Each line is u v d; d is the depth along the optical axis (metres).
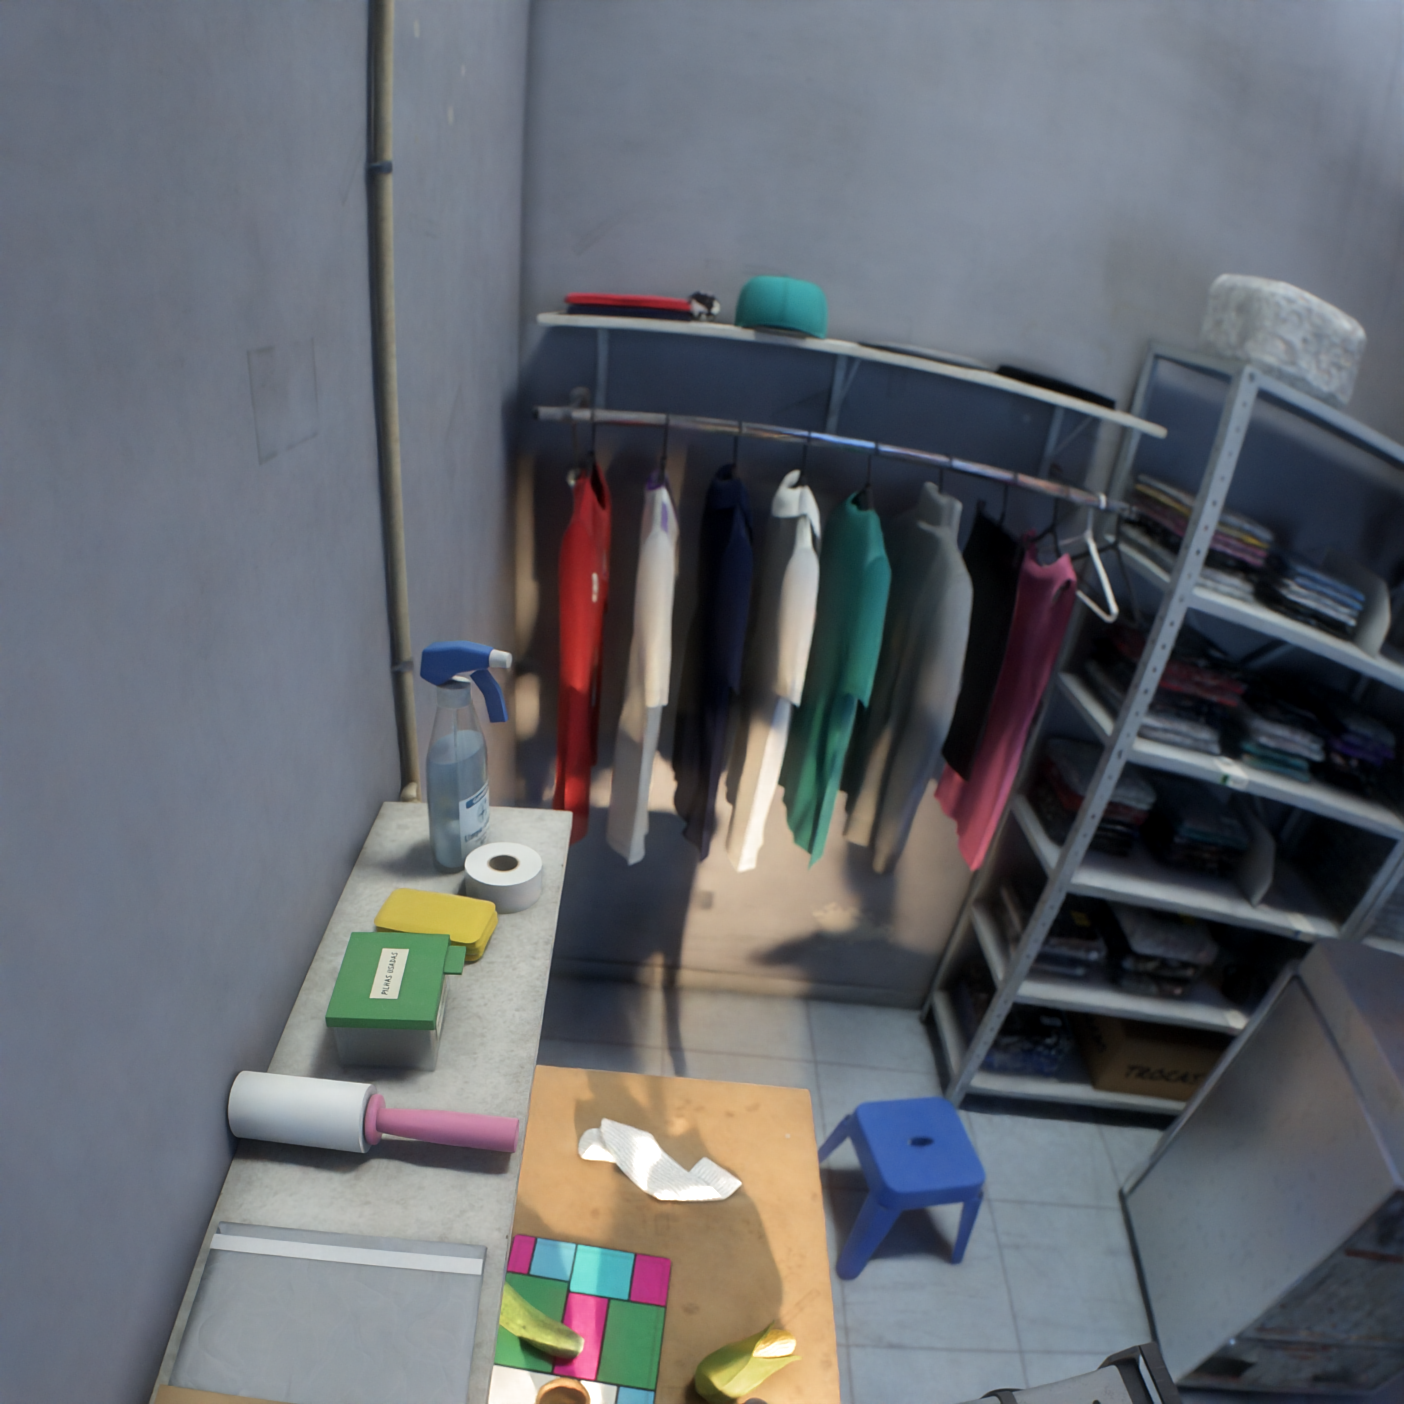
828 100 0.944
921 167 1.024
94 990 0.437
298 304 0.494
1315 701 1.603
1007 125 0.906
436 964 0.708
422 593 1.021
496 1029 0.748
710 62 0.910
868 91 0.913
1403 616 1.439
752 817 1.683
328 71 0.383
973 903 2.320
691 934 2.580
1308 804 1.543
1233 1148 1.751
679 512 1.670
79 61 0.182
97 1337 0.462
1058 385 1.150
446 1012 0.759
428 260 0.756
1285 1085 1.581
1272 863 1.751
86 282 0.274
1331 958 1.473
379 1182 0.644
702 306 1.250
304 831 0.737
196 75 0.260
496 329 1.182
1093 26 0.666
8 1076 0.367
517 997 0.774
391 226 0.573
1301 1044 1.535
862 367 1.378
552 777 2.218
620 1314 1.109
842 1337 1.990
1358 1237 1.366
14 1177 0.378
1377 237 0.791
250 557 0.534
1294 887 1.930
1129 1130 2.433
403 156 0.586
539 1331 1.047
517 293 1.300
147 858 0.475
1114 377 1.276
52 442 0.300
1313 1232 1.435
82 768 0.393
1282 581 1.296
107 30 0.182
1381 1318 1.561
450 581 1.168
